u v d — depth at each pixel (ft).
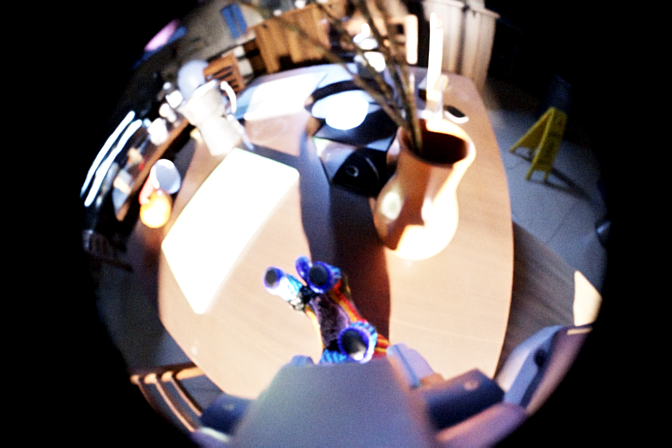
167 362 2.451
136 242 0.898
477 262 0.538
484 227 0.586
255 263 0.663
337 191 0.752
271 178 0.804
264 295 0.601
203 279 0.626
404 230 0.409
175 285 0.669
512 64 4.934
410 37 1.577
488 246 0.553
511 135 4.008
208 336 0.544
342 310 0.413
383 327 0.505
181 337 0.544
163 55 6.047
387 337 0.489
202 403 2.013
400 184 0.363
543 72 3.923
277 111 1.178
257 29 4.045
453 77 1.182
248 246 0.701
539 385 0.306
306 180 0.806
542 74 4.071
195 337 0.543
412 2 2.454
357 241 0.643
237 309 0.587
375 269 0.591
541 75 4.169
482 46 2.764
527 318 0.641
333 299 0.438
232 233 0.703
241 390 0.438
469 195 0.654
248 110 1.283
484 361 0.386
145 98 6.851
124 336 2.733
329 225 0.688
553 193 2.952
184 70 3.232
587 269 1.873
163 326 2.924
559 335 0.386
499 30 3.671
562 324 0.525
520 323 0.644
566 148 3.516
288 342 0.518
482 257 0.541
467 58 3.362
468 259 0.549
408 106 0.230
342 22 1.653
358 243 0.640
